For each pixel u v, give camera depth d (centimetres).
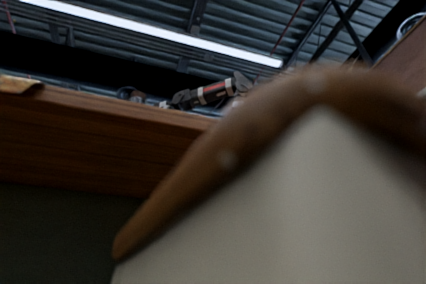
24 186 68.1
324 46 326.4
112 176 64.5
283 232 7.4
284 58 400.8
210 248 11.0
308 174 7.3
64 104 43.7
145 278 17.7
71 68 301.5
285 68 410.8
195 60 404.6
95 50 394.9
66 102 44.0
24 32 371.1
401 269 5.0
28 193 67.4
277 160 8.8
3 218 62.7
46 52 294.4
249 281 8.1
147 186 69.1
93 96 46.3
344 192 6.0
